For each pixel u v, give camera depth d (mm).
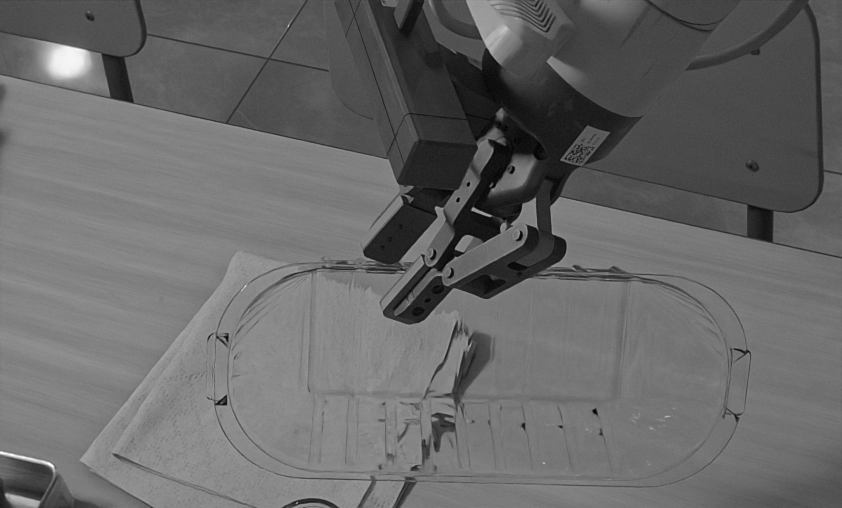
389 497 1145
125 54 1602
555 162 927
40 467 1171
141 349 1256
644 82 906
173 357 1223
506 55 866
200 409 1204
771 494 1103
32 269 1318
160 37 2590
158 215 1327
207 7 2610
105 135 1386
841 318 1170
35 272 1316
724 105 1347
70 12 1603
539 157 931
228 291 1248
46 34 1631
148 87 2534
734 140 1360
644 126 1390
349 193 1307
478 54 1423
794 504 1097
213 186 1335
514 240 922
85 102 1411
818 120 1320
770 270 1202
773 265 1204
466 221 956
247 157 1346
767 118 1337
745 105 1339
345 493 1147
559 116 913
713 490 1112
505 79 920
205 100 2499
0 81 1442
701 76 1343
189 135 1370
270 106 2470
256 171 1336
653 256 1226
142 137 1378
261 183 1328
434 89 892
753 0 1290
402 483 1149
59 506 1165
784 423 1131
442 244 964
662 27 890
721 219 2221
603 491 1125
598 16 892
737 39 1312
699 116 1362
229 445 1183
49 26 1624
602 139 925
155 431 1197
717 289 1201
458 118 883
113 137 1383
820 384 1143
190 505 1165
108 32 1596
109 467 1192
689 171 1393
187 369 1218
